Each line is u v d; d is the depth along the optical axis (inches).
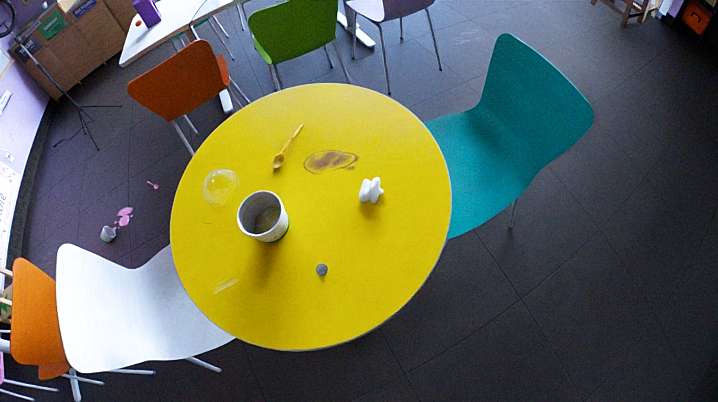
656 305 35.31
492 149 38.74
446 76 71.36
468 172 37.66
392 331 44.37
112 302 28.53
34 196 77.36
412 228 22.54
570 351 36.65
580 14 82.67
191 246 24.39
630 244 42.76
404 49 79.07
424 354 41.67
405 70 74.34
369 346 43.63
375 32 85.35
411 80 72.10
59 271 23.05
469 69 71.78
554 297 41.99
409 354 42.05
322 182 25.81
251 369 43.54
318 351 44.19
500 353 39.44
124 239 60.58
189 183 28.08
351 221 23.59
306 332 19.63
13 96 77.37
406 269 21.01
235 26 102.89
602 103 60.69
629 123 56.37
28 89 88.89
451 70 72.31
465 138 40.23
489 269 46.84
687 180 45.21
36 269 28.82
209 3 52.74
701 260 35.47
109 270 30.80
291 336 19.59
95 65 112.66
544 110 30.31
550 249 46.32
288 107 31.23
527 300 42.85
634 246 42.33
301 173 26.61
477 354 40.14
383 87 72.06
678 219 41.76
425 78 71.86
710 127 50.15
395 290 20.36
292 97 31.96
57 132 95.82
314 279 21.60
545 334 39.26
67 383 41.58
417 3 54.42
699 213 40.47
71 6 88.16
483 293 44.99
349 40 84.81
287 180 26.45
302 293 21.16
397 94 70.18
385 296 20.24
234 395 41.23
